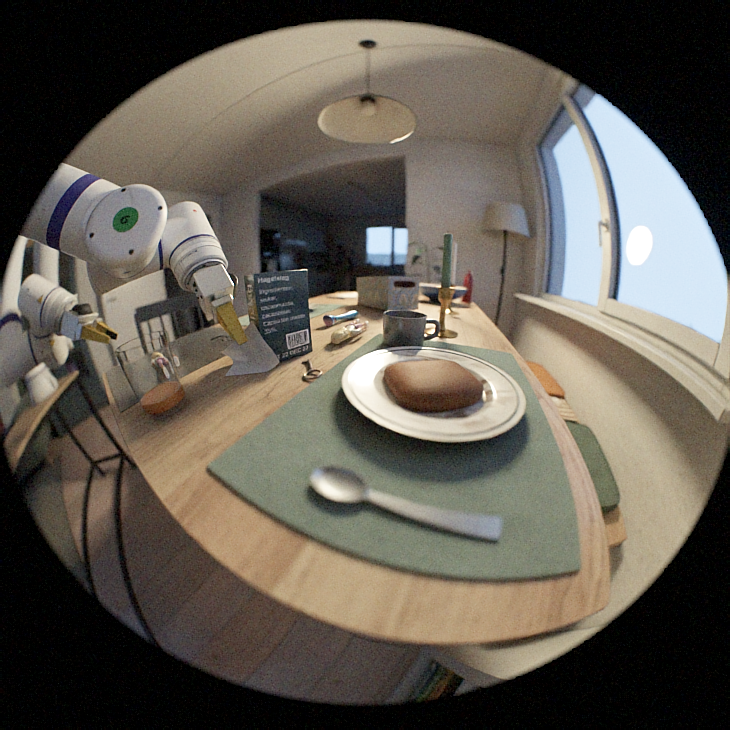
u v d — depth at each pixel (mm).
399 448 160
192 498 96
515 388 209
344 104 298
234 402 215
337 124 400
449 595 51
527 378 270
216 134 611
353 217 4305
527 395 223
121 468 496
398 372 238
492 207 1016
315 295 4081
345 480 129
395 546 84
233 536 80
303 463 143
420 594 54
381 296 684
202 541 69
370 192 2679
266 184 1735
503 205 948
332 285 4606
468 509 102
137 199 72
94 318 185
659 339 196
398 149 1201
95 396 890
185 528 72
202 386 242
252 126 681
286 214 2976
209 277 239
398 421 170
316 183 2220
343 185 2367
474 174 1128
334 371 287
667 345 163
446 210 1400
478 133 778
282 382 262
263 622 192
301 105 554
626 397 316
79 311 134
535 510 88
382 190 2576
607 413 397
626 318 342
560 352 811
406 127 396
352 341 413
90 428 706
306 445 161
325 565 73
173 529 432
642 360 259
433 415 193
